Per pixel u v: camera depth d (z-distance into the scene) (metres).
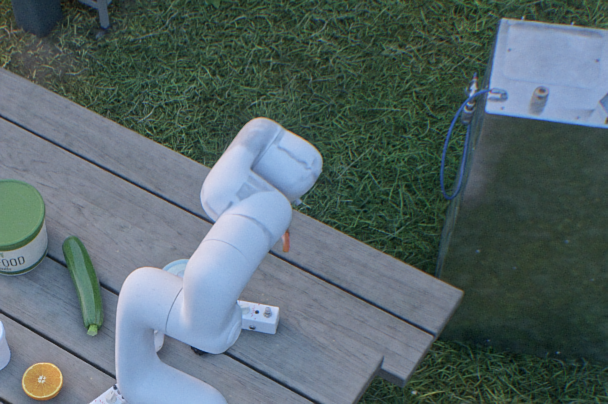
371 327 2.421
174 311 1.577
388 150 3.156
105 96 3.337
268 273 2.507
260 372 2.077
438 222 3.023
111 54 3.423
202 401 1.722
